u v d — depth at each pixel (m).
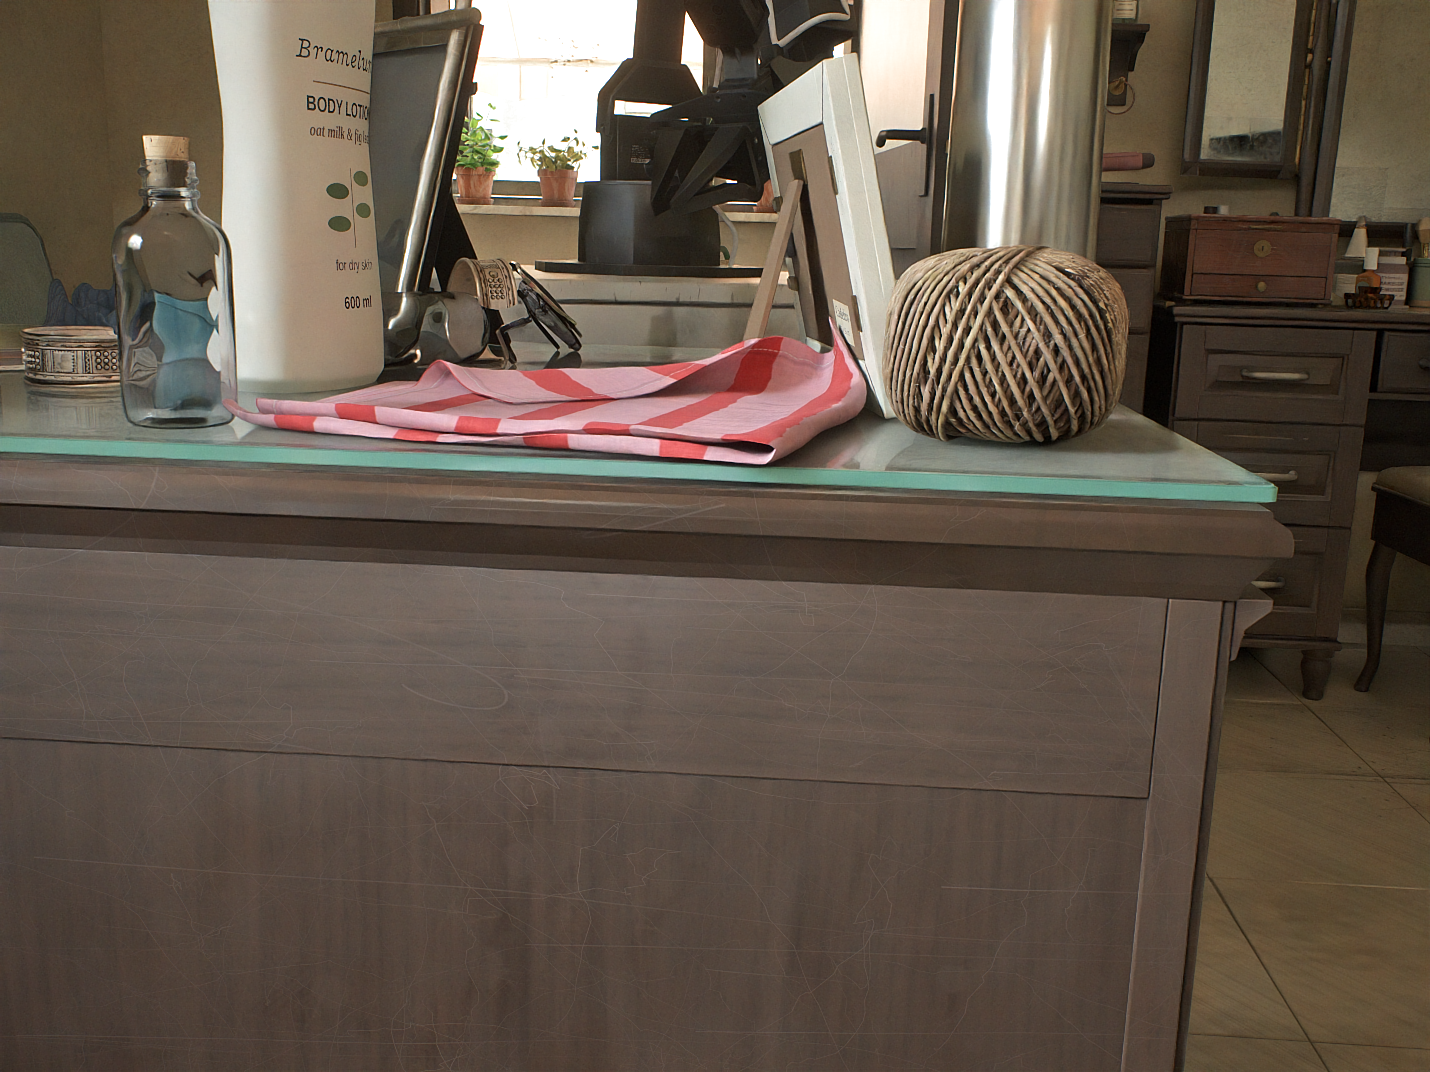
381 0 2.970
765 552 0.451
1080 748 0.457
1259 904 1.837
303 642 0.468
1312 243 2.522
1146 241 2.574
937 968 0.478
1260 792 2.223
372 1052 0.500
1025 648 0.452
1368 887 1.897
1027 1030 0.481
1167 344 2.637
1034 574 0.446
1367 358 2.542
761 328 0.635
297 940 0.493
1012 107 0.579
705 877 0.477
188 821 0.486
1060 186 0.584
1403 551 2.583
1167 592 0.445
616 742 0.468
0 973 0.503
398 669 0.468
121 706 0.477
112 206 3.100
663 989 0.487
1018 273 0.474
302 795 0.481
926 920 0.475
